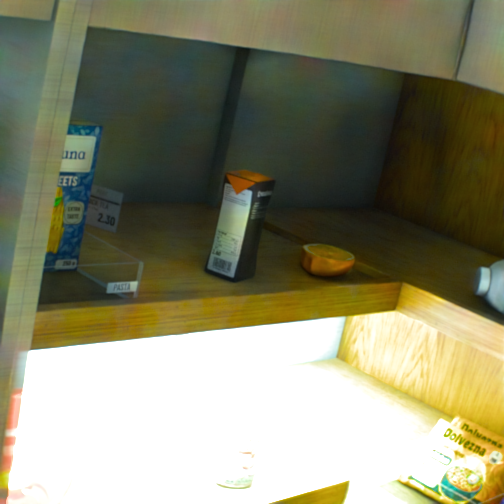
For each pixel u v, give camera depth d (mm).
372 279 1430
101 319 1095
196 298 1185
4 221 997
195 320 1194
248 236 1308
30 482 1229
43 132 965
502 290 1440
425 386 1920
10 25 984
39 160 972
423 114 1904
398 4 1259
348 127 1867
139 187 1618
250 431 1410
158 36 1546
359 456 1638
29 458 1229
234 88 1666
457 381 1872
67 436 1270
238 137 1688
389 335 1974
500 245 1803
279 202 1805
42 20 947
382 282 1426
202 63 1623
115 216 1419
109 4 972
